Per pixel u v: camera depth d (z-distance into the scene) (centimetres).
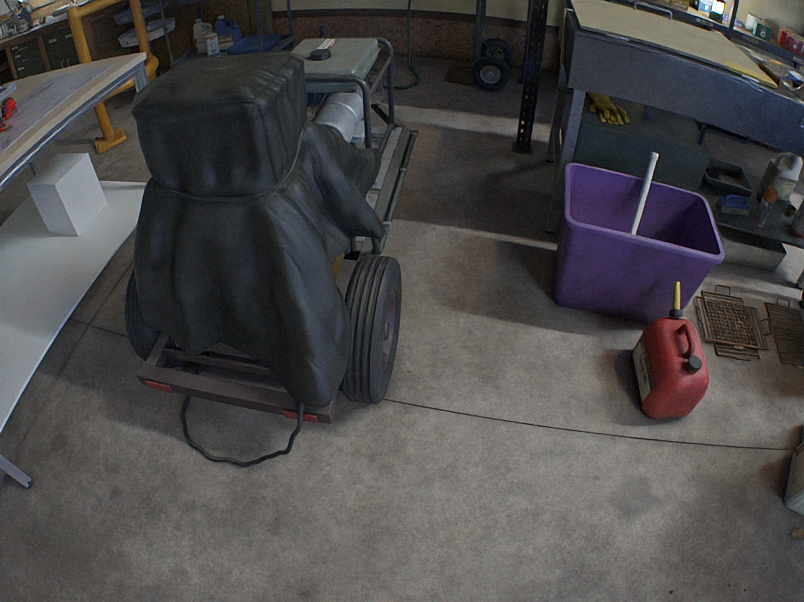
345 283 186.5
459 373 159.7
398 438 144.2
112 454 135.4
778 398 146.1
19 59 296.8
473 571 116.1
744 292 183.5
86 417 143.8
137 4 262.6
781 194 192.2
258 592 110.5
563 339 168.4
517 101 295.3
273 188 100.8
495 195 223.8
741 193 194.6
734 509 119.9
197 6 324.4
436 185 228.6
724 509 120.6
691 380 130.0
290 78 94.3
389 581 114.6
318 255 109.7
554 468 136.2
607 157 183.9
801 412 140.6
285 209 102.5
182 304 117.0
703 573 107.5
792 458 127.6
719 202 186.3
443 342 168.1
